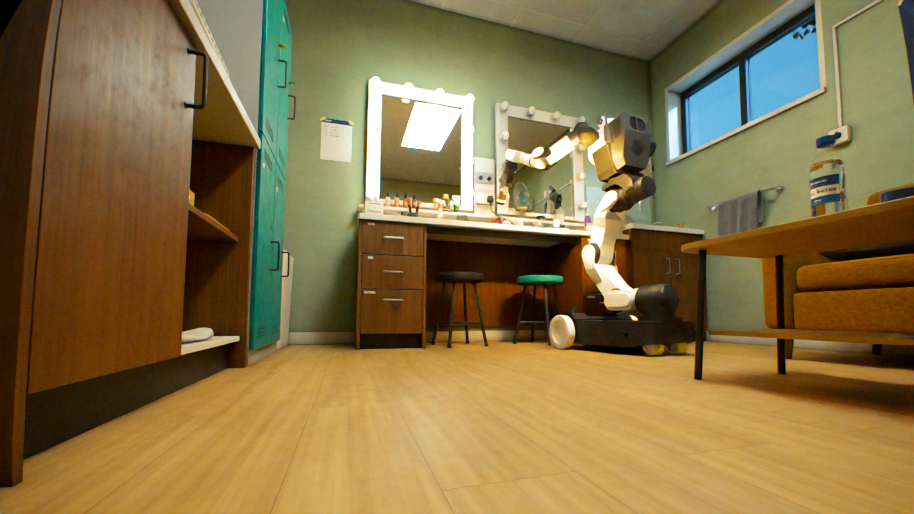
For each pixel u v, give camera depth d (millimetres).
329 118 2635
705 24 2999
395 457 529
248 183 1429
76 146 521
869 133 2033
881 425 686
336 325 2566
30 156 448
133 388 769
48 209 475
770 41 2680
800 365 1498
